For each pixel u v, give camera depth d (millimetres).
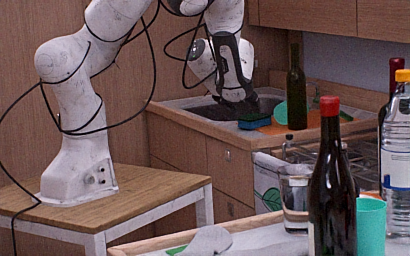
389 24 2348
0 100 2741
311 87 2911
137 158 2996
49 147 2843
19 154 2800
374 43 2712
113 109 2923
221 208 2509
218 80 2147
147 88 2967
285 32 3184
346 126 2376
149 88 2971
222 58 2058
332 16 2599
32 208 1926
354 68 2833
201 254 1427
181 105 2914
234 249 1499
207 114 2955
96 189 1995
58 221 1827
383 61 2682
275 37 3168
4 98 2745
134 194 1990
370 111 2615
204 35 3033
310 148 2299
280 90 3096
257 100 2367
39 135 2820
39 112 2806
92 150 1988
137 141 2985
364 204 1435
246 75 2142
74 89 1934
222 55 2051
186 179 2093
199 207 2108
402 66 1571
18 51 2740
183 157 2724
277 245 1473
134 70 2933
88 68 1946
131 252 1488
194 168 2654
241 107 3013
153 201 1925
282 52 3194
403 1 2278
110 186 2025
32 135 2809
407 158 1430
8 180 2798
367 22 2440
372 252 1383
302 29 2770
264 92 3074
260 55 3152
